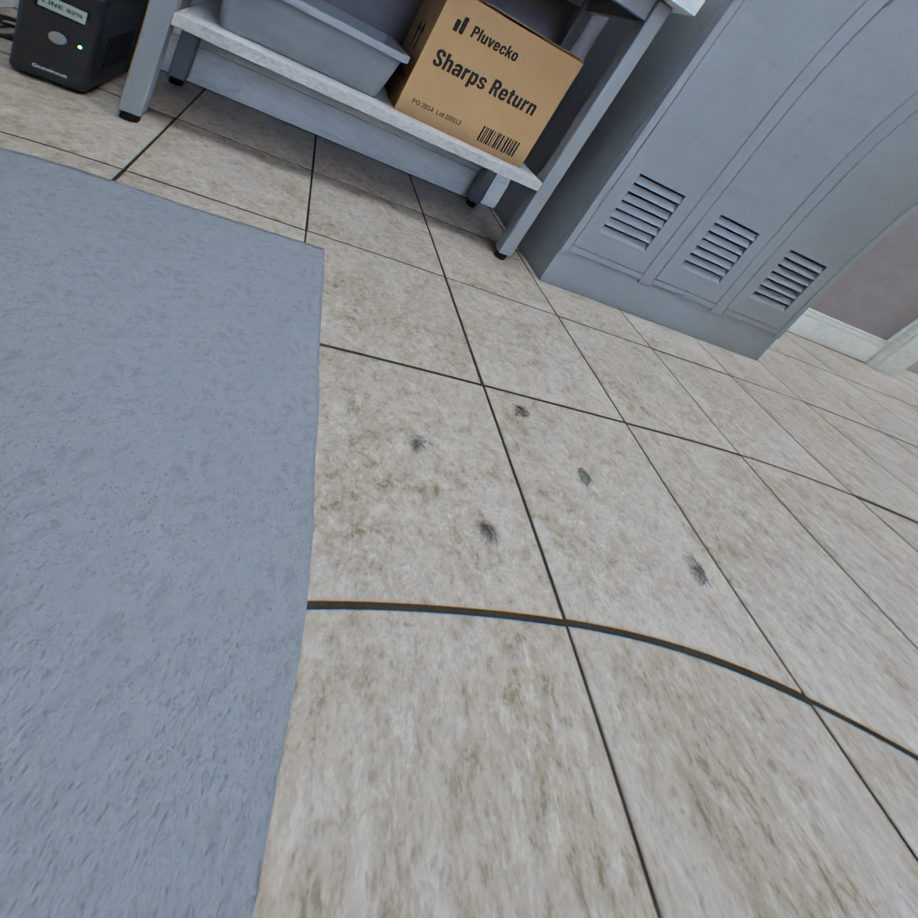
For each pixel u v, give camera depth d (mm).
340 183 1249
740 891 489
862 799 610
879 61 1243
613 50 1431
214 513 445
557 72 1186
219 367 577
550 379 923
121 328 561
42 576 384
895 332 2478
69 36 945
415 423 658
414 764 404
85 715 356
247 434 521
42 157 773
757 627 681
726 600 684
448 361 814
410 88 1130
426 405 698
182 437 487
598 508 692
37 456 433
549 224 1391
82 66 968
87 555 396
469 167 1636
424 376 751
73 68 967
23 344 503
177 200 839
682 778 506
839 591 841
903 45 1236
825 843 556
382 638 437
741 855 503
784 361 1845
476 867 399
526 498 642
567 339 1106
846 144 1339
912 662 813
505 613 507
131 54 1158
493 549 555
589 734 478
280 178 1105
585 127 1204
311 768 379
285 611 414
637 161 1232
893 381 2448
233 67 1354
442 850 393
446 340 864
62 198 703
